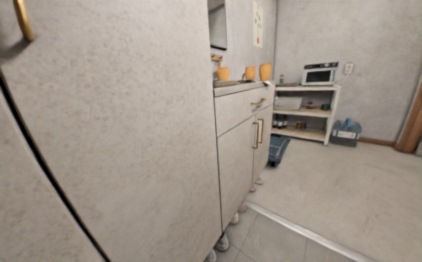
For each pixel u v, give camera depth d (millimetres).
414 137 1246
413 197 835
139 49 232
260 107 807
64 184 181
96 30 181
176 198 369
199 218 479
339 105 1724
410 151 1301
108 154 222
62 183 180
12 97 133
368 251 613
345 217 805
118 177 241
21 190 147
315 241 706
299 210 898
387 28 1228
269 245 720
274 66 2092
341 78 1626
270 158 1317
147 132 272
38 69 145
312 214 858
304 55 1800
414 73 1197
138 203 280
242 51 1231
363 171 1168
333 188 1036
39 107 152
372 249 617
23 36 130
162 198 330
